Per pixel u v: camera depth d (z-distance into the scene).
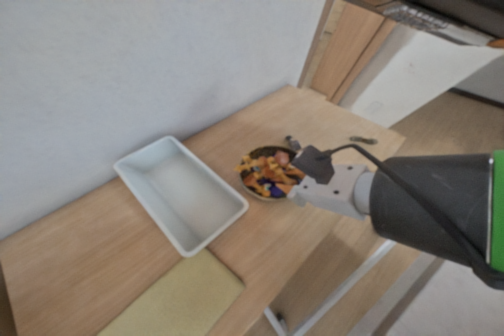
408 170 0.103
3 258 0.269
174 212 0.300
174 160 0.376
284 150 0.332
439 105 1.825
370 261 0.828
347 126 0.443
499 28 0.130
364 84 1.243
